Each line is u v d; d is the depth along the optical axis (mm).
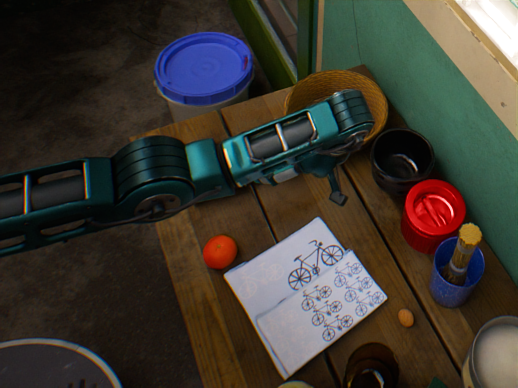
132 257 1662
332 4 1444
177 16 2421
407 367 877
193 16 2438
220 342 855
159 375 1460
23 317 1499
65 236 677
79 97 2033
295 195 1057
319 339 867
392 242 1024
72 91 2046
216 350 846
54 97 2014
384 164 1124
